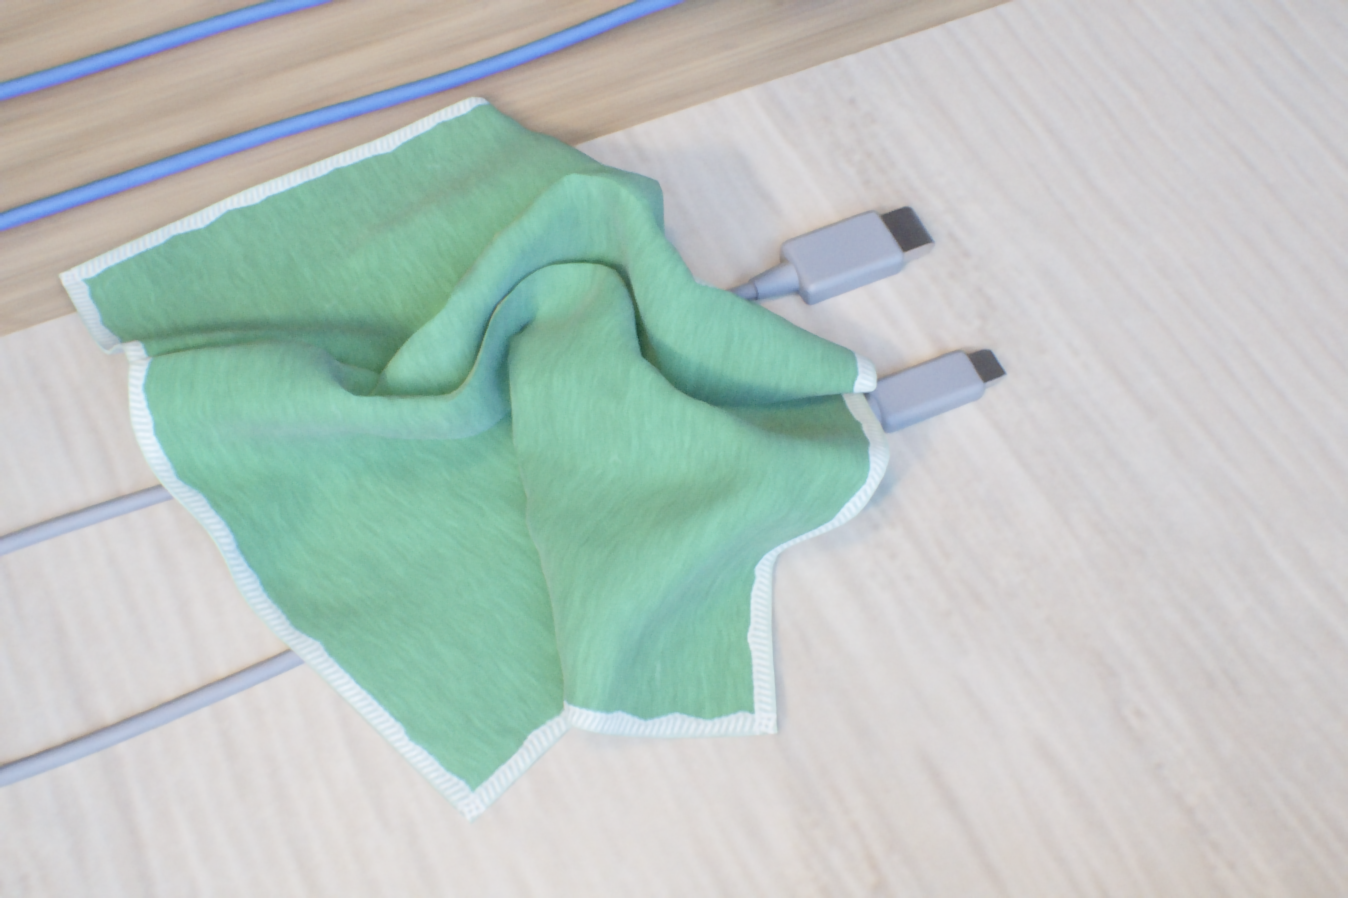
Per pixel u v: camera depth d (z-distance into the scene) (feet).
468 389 1.131
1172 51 1.421
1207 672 1.132
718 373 1.184
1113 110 1.386
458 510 1.171
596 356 1.148
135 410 1.126
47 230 1.298
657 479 1.130
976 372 1.231
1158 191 1.343
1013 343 1.265
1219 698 1.123
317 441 1.166
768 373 1.186
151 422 1.126
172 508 1.173
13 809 1.061
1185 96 1.396
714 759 1.092
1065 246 1.313
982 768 1.094
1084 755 1.100
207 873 1.044
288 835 1.058
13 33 1.400
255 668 1.105
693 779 1.084
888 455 1.140
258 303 1.258
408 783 1.078
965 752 1.099
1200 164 1.359
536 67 1.397
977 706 1.115
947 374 1.228
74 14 1.413
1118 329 1.274
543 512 1.136
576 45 1.411
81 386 1.222
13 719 1.091
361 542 1.156
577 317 1.189
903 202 1.330
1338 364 1.263
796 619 1.144
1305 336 1.275
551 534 1.120
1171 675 1.131
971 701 1.117
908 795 1.083
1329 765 1.101
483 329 1.179
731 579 1.141
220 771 1.078
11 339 1.241
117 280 1.267
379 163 1.334
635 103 1.380
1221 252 1.314
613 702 1.069
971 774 1.091
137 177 1.313
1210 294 1.293
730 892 1.048
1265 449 1.223
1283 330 1.278
